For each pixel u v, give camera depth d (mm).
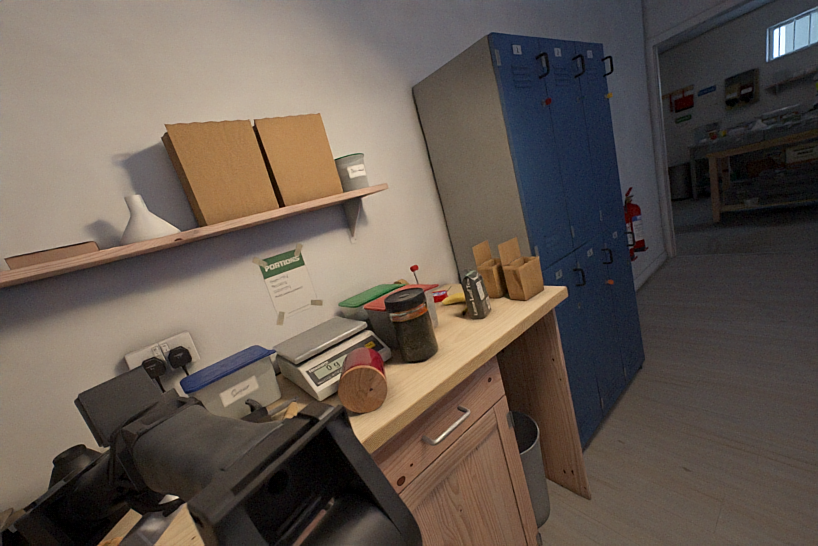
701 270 3099
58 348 831
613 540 1212
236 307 1065
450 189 1504
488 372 946
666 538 1182
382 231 1400
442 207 1607
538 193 1310
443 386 806
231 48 1057
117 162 894
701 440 1490
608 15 2706
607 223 1691
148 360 891
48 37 829
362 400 756
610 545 1200
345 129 1297
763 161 5142
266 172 983
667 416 1652
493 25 1841
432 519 825
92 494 373
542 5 2133
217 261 1032
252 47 1094
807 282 2474
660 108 3264
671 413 1679
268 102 1124
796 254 2926
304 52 1198
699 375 1857
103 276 877
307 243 1206
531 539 1074
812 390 1607
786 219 3773
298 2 1187
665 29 3057
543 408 1375
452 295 1301
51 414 826
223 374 845
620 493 1358
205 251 1013
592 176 1591
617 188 1764
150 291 934
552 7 2204
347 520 205
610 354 1711
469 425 899
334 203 1151
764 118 5352
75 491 380
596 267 1616
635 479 1396
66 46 845
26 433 805
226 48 1049
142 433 295
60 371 833
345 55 1297
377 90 1385
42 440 819
